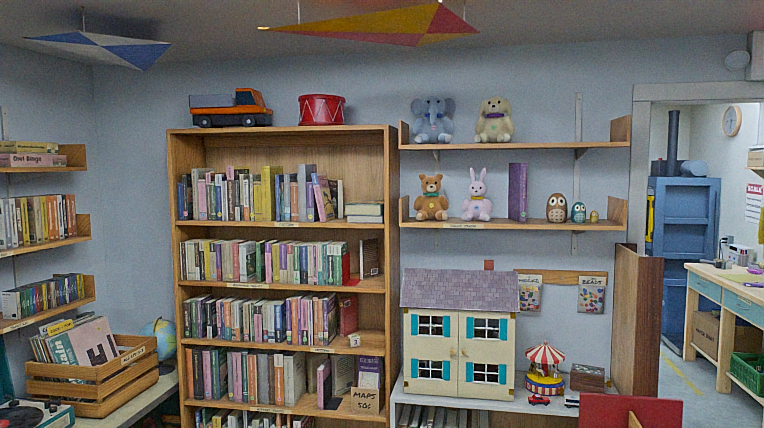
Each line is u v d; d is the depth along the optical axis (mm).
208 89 2404
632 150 2074
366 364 2200
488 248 2237
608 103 2085
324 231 2351
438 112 2068
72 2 1538
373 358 2196
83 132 2454
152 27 1821
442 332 2186
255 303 2189
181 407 2261
